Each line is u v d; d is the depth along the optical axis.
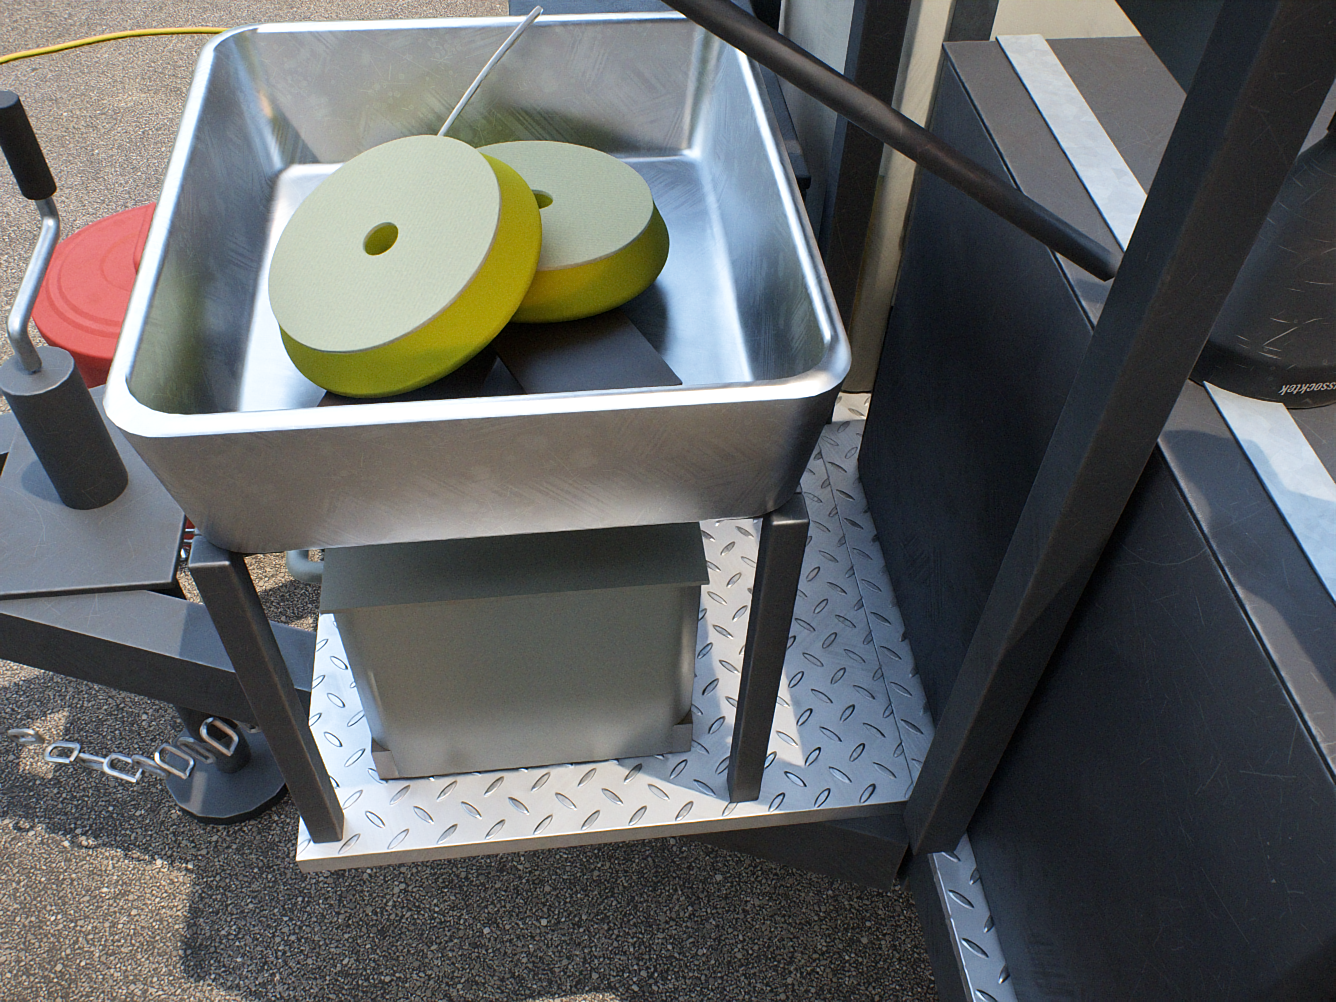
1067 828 0.631
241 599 0.577
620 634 0.709
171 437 0.477
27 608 0.919
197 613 0.921
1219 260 0.419
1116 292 0.457
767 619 0.644
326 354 0.560
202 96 0.640
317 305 0.573
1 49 2.391
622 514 0.563
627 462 0.528
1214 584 0.473
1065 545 0.539
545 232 0.621
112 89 2.305
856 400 1.074
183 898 1.257
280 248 0.601
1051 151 0.658
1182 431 0.515
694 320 0.663
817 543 0.962
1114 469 0.502
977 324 0.710
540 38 0.711
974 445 0.729
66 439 0.918
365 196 0.596
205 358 0.580
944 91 0.738
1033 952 0.691
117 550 0.949
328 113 0.726
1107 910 0.590
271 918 1.246
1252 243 0.415
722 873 1.295
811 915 1.267
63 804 1.323
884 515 0.938
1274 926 0.449
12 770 1.348
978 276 0.703
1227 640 0.467
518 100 0.735
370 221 0.587
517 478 0.528
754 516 0.607
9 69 2.341
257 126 0.717
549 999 1.201
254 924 1.241
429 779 0.813
